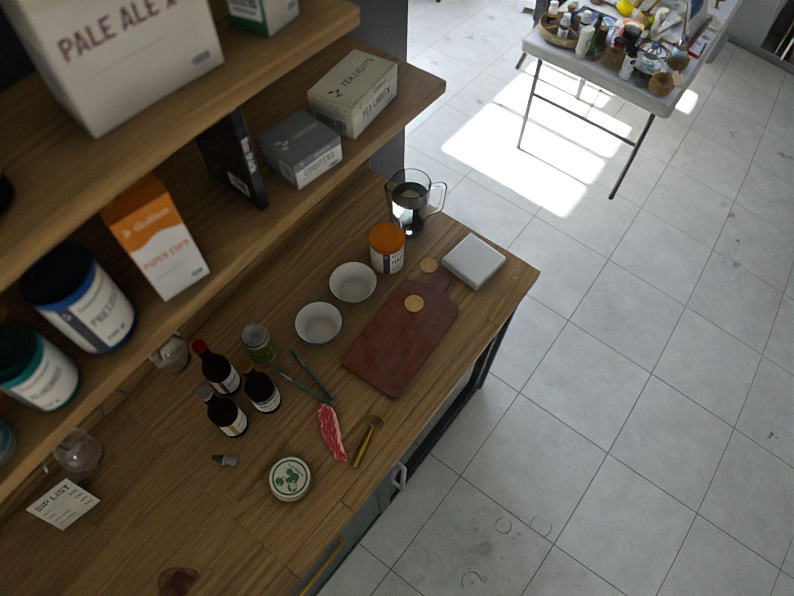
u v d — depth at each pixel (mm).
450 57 3352
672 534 1843
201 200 865
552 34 2168
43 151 542
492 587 1761
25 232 481
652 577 1763
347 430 1145
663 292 2417
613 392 2152
